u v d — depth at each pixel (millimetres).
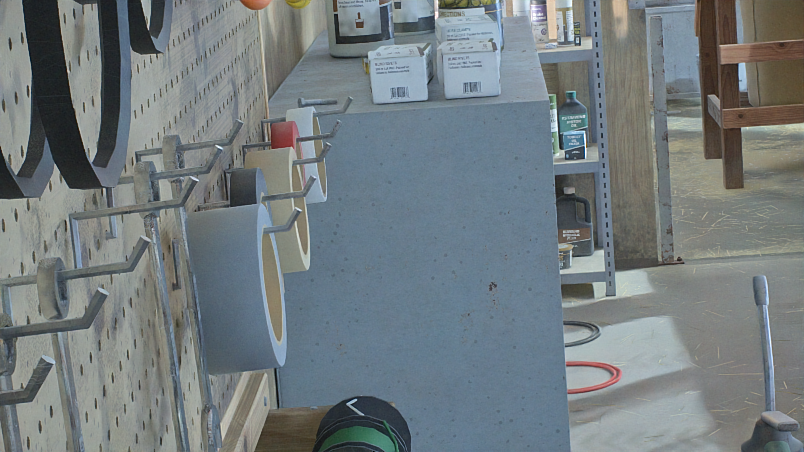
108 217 1140
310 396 2114
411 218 2073
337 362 2106
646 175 8099
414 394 2109
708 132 10545
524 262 2078
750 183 9819
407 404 2112
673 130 11619
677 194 9679
